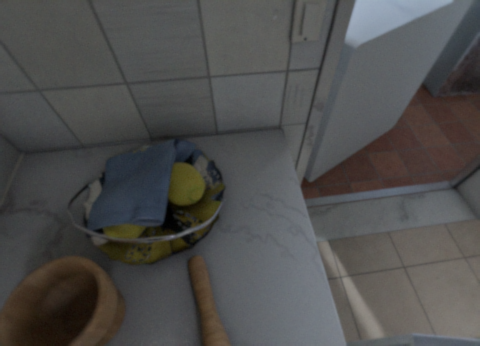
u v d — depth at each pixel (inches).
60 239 18.50
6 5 14.22
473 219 58.69
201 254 18.04
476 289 50.34
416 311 48.07
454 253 54.25
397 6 41.43
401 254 53.97
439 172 65.86
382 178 64.60
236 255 18.04
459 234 56.61
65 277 14.48
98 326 12.27
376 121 61.37
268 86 21.13
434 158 68.33
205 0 15.46
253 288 16.86
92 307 14.92
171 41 17.09
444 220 58.41
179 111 21.84
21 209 19.77
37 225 19.07
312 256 18.07
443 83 77.19
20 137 21.58
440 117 77.04
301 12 16.45
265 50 18.57
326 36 18.38
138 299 16.40
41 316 13.80
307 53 19.24
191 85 19.99
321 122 47.41
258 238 18.74
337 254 53.79
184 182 18.00
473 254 54.18
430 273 51.91
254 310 16.15
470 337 45.87
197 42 17.39
